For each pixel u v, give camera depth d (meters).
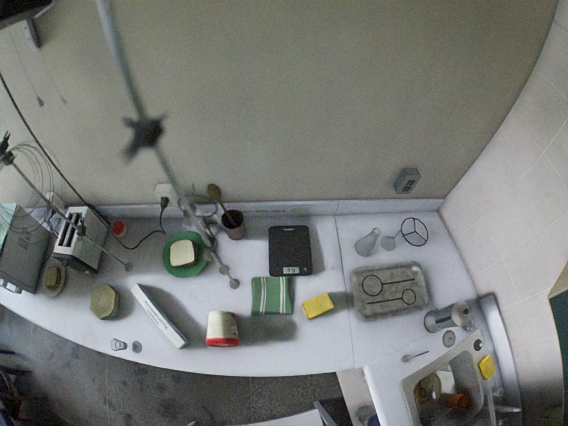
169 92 0.518
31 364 0.974
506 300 0.641
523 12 0.232
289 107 0.592
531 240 0.528
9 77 0.289
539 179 0.471
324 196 0.945
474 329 0.725
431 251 0.945
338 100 0.575
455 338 0.715
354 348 0.731
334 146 0.717
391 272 0.890
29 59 0.289
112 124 0.567
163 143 0.661
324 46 0.448
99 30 0.327
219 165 0.766
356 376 1.105
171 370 1.317
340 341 0.747
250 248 0.944
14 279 0.566
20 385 0.750
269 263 0.893
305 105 0.588
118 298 0.771
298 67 0.494
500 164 0.641
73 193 0.822
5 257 0.528
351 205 0.978
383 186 0.902
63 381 1.022
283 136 0.677
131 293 0.802
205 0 0.339
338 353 0.723
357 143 0.707
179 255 0.869
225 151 0.715
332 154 0.747
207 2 0.344
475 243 0.830
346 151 0.737
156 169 0.756
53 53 0.318
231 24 0.394
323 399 1.260
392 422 0.551
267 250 0.942
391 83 0.523
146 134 0.238
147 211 0.948
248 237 0.971
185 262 0.853
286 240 0.949
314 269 0.902
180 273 0.855
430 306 0.805
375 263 0.918
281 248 0.929
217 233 0.976
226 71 0.492
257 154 0.735
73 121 0.520
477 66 0.431
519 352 0.510
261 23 0.399
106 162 0.695
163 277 0.854
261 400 1.252
